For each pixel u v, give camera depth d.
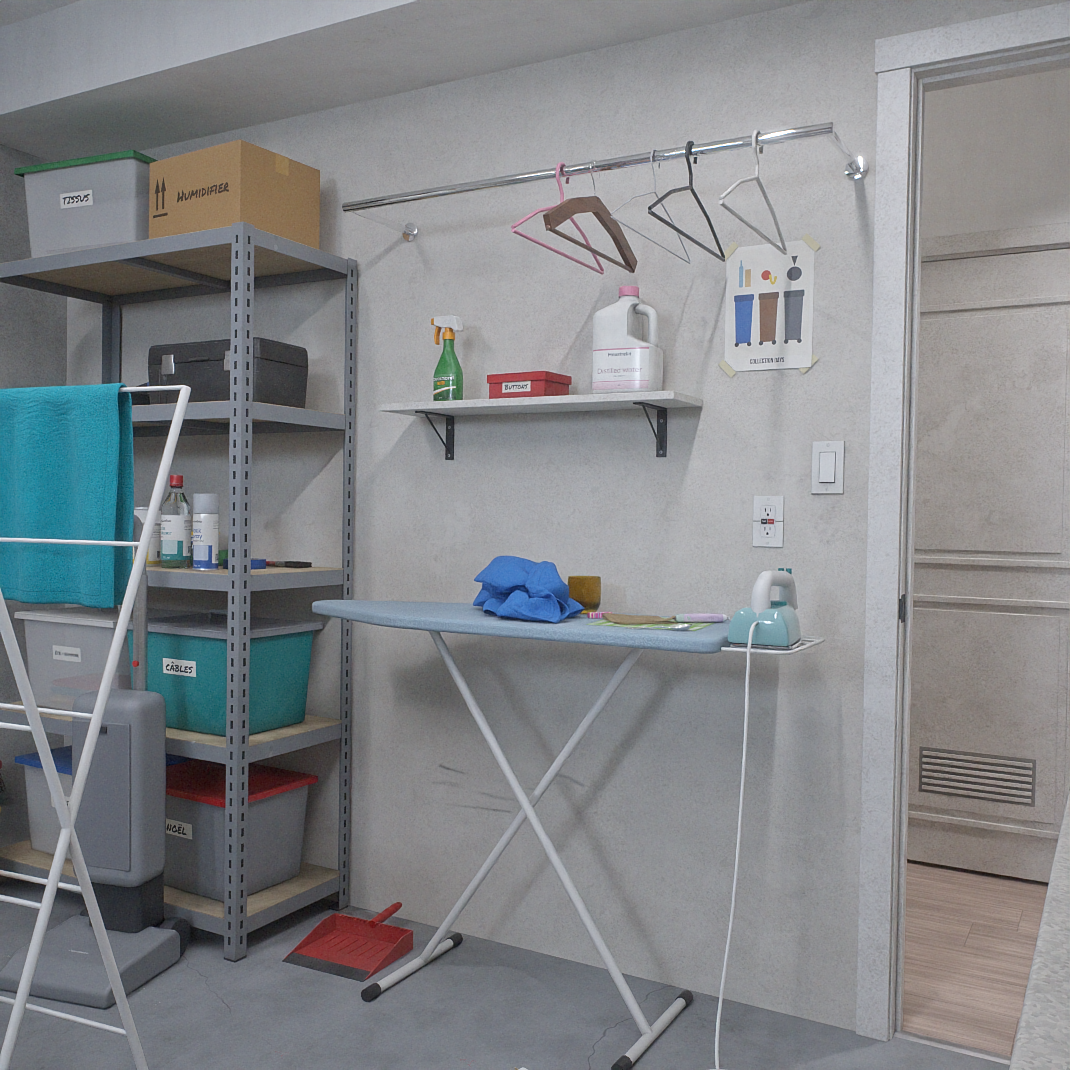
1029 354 3.206
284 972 2.524
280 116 3.035
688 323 2.453
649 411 2.503
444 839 2.802
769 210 2.357
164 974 2.502
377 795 2.910
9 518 1.720
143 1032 2.224
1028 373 3.208
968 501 3.294
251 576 2.591
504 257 2.695
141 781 2.495
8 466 1.718
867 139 2.251
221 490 3.189
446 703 2.795
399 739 2.871
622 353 2.372
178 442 3.277
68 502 1.668
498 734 2.717
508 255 2.689
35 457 1.666
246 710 2.584
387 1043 2.195
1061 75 3.158
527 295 2.663
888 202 2.218
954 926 2.879
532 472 2.660
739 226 2.391
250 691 2.704
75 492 1.654
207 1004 2.355
